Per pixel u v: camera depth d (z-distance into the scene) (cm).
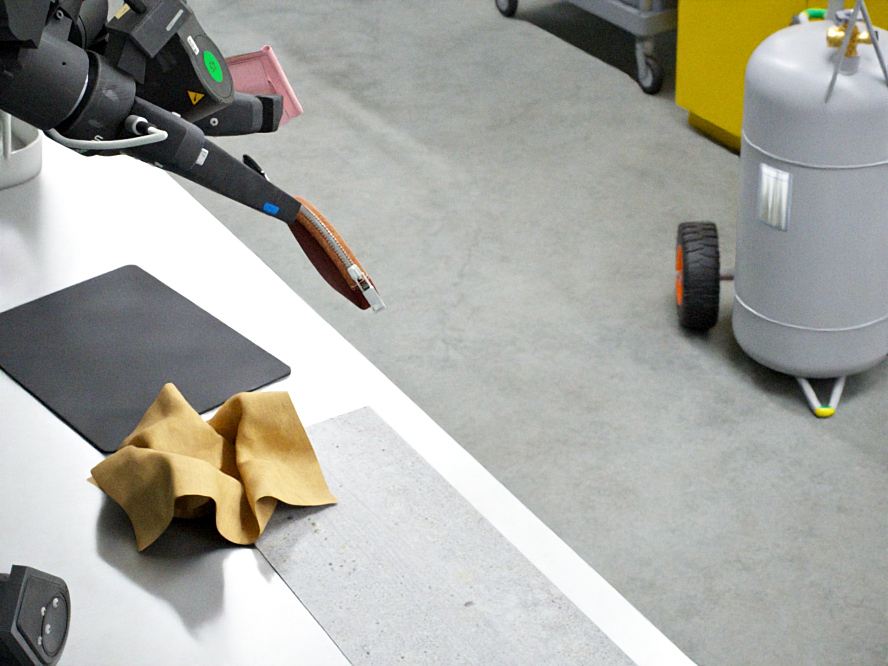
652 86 442.0
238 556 143.8
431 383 330.1
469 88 453.6
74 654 134.0
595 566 280.4
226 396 164.5
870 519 288.2
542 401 323.1
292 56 478.1
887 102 287.8
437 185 404.3
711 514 291.2
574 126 430.1
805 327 309.3
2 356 172.6
